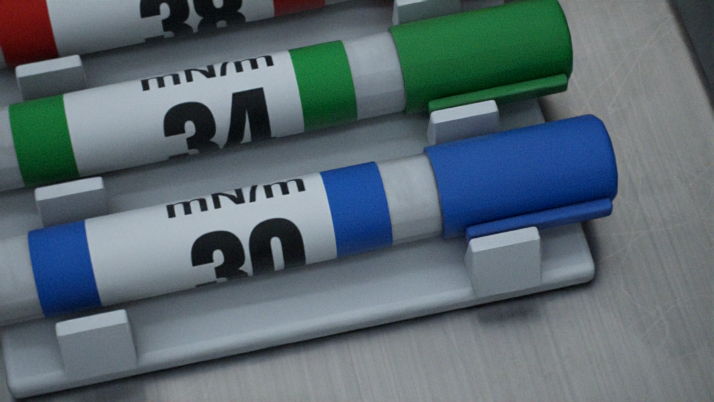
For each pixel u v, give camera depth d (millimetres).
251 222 370
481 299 382
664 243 392
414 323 383
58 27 402
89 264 366
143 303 380
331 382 376
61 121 385
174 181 396
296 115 390
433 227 377
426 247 386
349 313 378
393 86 391
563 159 375
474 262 373
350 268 383
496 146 377
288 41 416
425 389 375
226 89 388
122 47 416
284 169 397
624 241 393
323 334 379
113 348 367
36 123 384
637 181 401
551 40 393
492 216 376
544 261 383
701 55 1530
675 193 399
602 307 384
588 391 373
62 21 402
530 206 377
